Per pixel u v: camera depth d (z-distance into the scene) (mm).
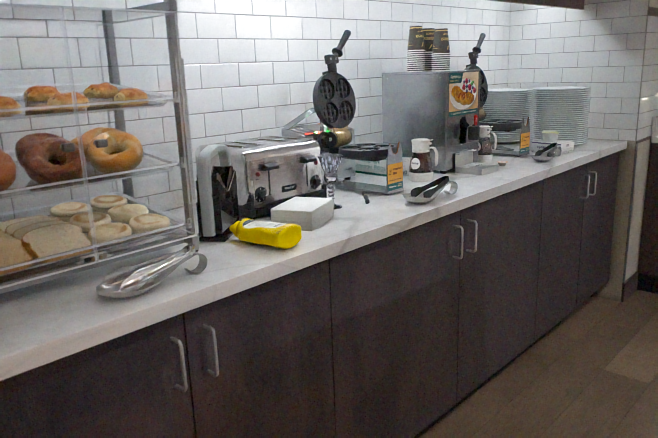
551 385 2385
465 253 2001
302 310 1453
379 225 1595
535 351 2666
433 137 2271
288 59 2136
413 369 1868
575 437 2054
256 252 1402
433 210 1762
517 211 2245
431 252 1844
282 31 2095
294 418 1490
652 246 3219
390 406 1803
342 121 2086
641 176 3097
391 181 1951
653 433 2059
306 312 1465
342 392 1618
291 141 1810
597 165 2796
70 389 1045
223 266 1311
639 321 2925
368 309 1649
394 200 1878
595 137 3076
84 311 1091
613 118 2997
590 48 3004
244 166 1654
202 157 1456
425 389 1940
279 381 1430
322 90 2024
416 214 1701
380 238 1591
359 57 2409
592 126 3075
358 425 1695
